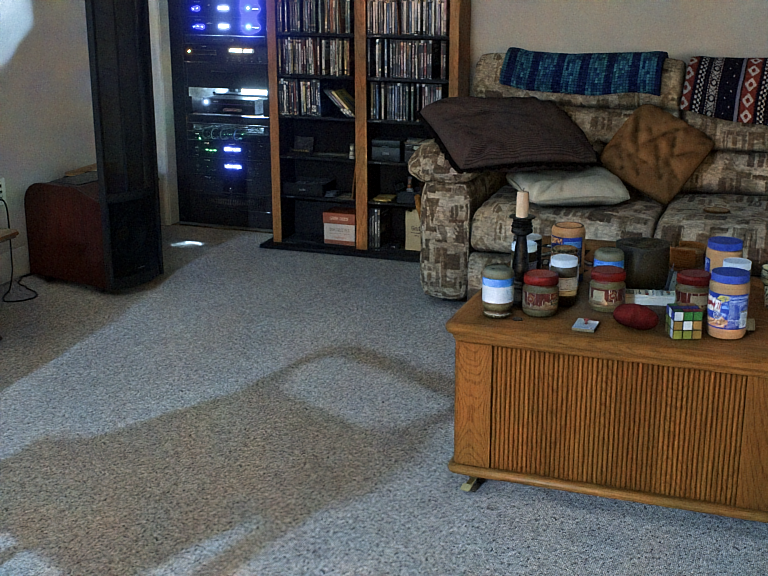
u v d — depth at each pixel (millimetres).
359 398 3781
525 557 2797
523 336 2951
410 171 4617
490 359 3028
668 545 2851
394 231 5651
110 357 4165
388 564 2768
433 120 4544
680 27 4965
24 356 4178
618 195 4443
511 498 3095
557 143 4439
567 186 4416
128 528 2943
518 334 2957
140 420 3611
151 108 4915
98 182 4746
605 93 4755
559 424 3016
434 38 5148
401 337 4366
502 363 3028
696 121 4687
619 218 4356
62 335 4401
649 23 5006
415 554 2813
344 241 5577
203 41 5869
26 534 2915
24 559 2796
